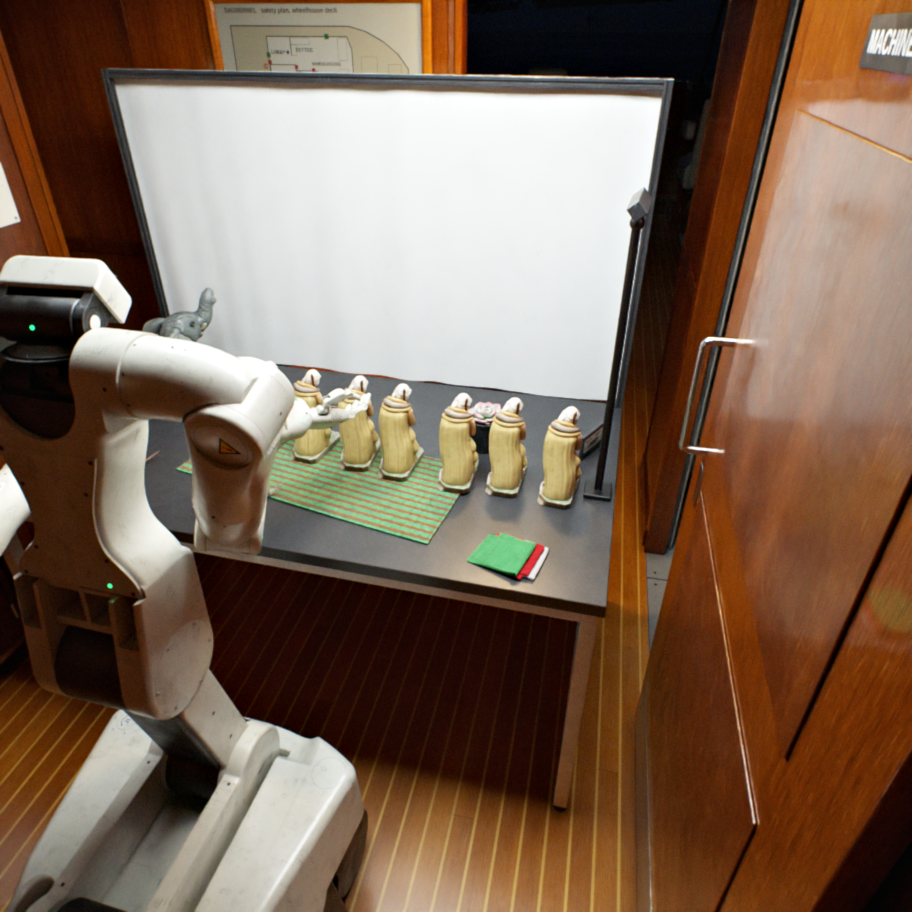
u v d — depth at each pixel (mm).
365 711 1837
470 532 1388
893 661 477
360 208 1762
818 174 770
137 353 730
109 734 1350
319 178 1747
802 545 676
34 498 836
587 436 1599
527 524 1411
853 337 610
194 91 1705
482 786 1656
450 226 1727
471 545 1353
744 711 819
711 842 881
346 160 1703
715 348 1991
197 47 1937
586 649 1293
